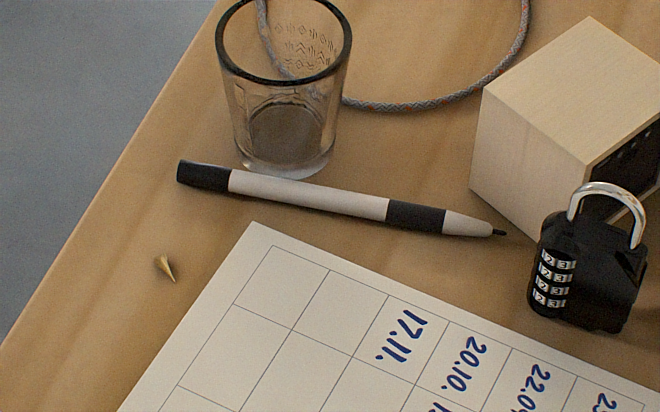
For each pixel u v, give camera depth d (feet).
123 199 1.871
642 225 1.581
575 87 1.740
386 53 2.063
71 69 6.117
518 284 1.794
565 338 1.742
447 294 1.781
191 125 1.961
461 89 2.018
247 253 1.788
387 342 1.705
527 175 1.766
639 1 2.147
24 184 5.688
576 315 1.734
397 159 1.928
